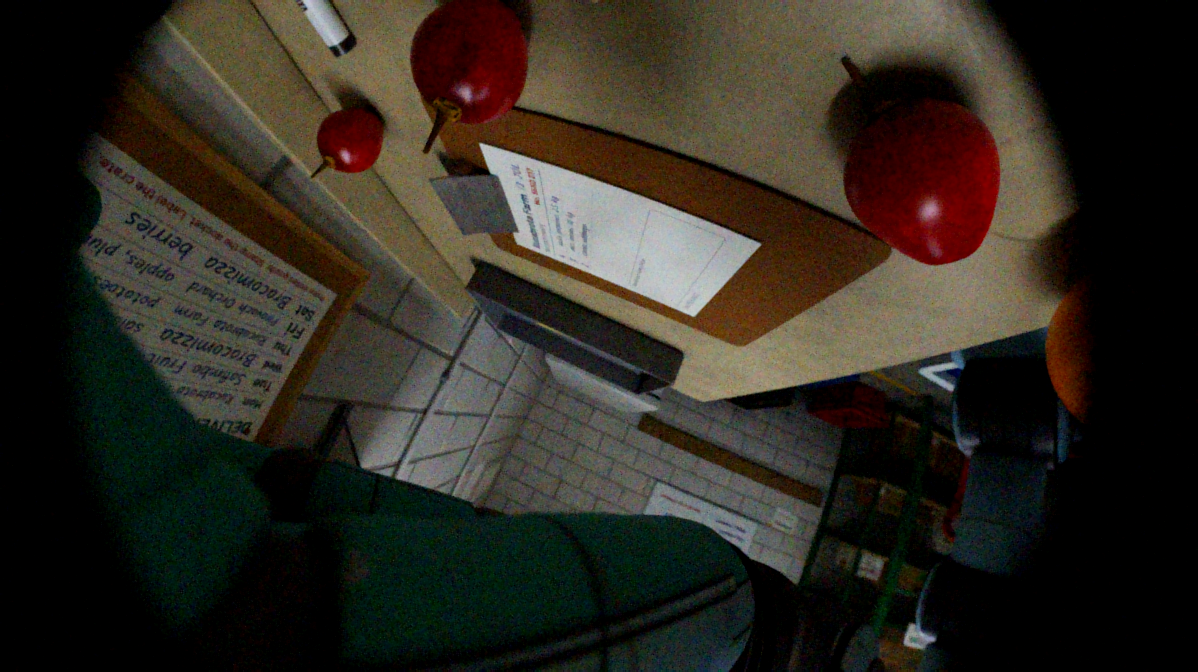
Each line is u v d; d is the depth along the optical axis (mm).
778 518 2309
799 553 2226
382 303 515
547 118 189
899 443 2096
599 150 195
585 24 130
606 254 307
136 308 185
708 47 117
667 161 180
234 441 70
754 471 2399
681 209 210
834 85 106
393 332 573
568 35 138
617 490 2402
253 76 201
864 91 95
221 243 237
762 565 104
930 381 1679
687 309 334
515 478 2432
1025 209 96
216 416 282
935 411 1941
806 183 152
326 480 73
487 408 1390
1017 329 144
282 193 290
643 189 210
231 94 194
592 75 153
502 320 732
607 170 209
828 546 2228
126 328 181
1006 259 118
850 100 107
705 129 154
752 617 61
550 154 218
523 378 1850
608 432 2526
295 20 181
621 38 130
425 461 959
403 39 173
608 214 249
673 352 472
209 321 249
